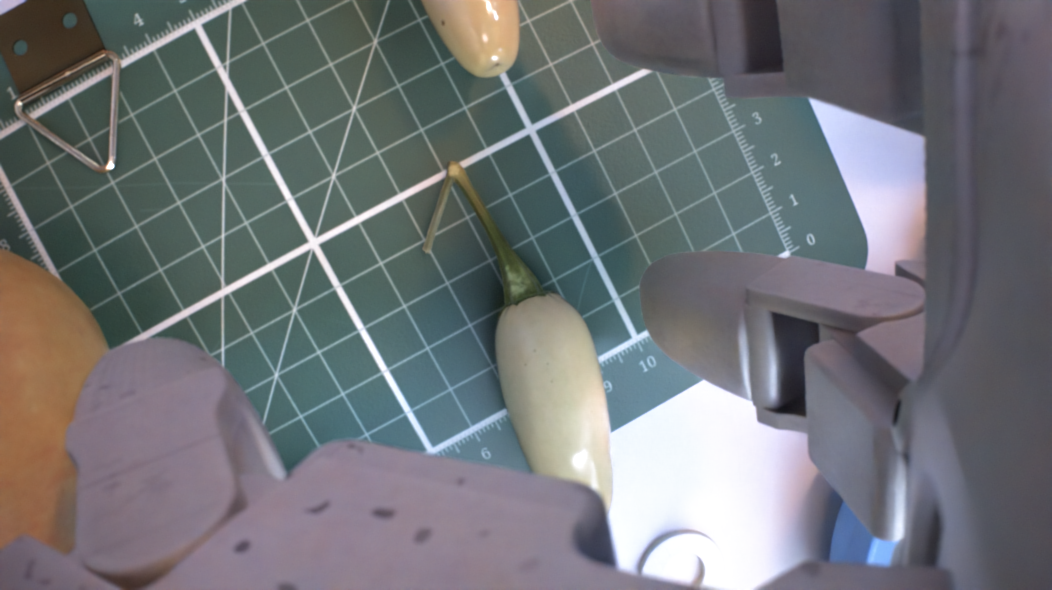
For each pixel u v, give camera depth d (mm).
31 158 148
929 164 53
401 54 157
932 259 54
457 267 163
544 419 147
